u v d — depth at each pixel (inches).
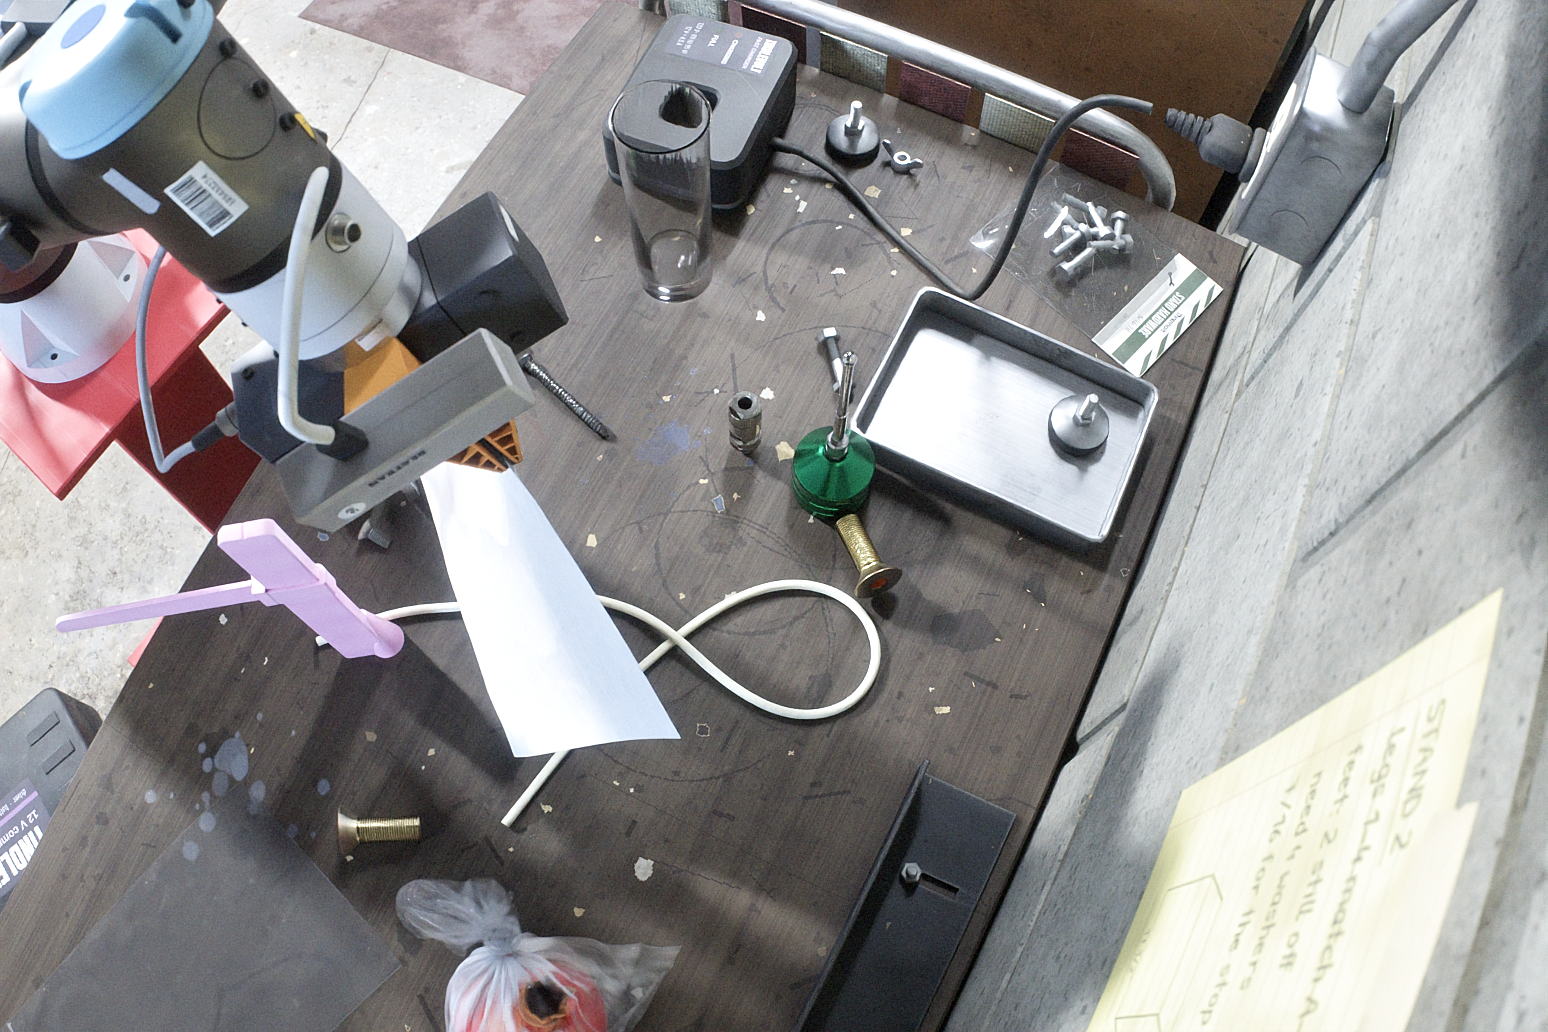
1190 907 12.85
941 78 32.52
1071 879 20.44
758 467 29.72
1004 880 26.11
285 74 74.77
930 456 29.79
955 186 33.11
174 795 26.21
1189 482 27.45
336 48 75.64
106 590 60.74
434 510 26.40
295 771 26.58
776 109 31.91
